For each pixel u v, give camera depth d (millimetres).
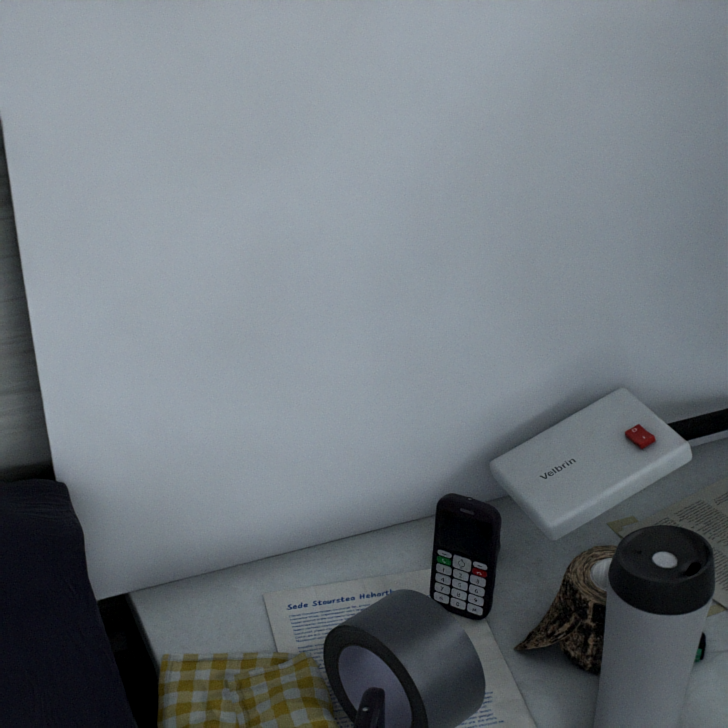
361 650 963
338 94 993
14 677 914
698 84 1125
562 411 1218
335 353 1090
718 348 1266
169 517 1090
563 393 1209
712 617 1080
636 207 1154
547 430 1170
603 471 1108
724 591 1108
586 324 1186
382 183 1041
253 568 1137
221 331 1038
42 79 896
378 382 1119
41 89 899
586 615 996
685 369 1260
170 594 1105
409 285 1091
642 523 1195
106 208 956
